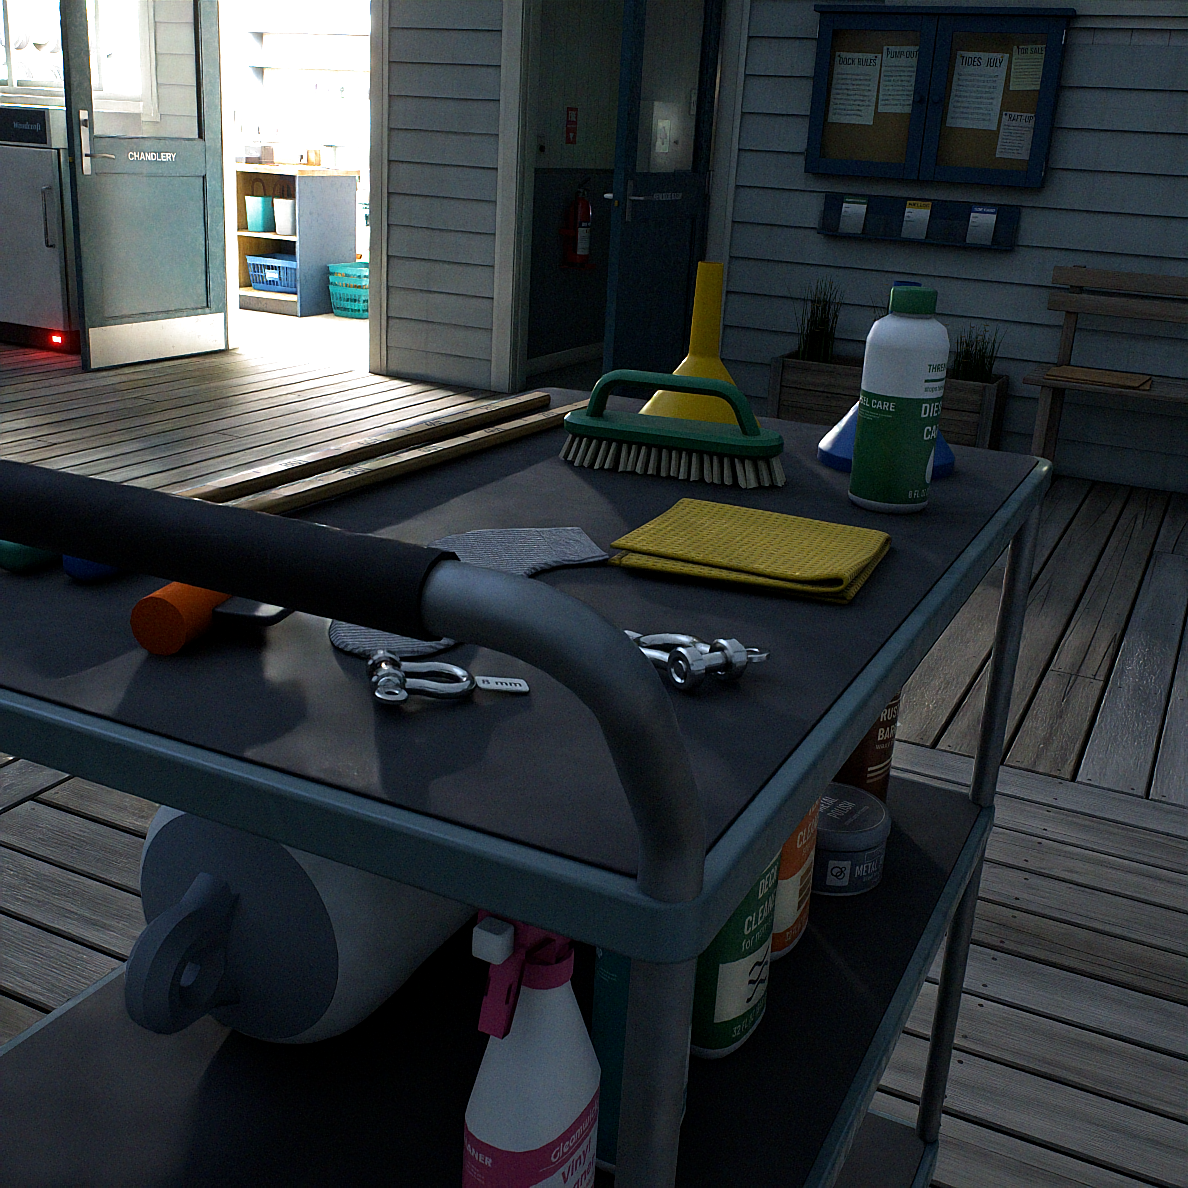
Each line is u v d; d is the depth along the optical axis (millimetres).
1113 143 5162
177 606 678
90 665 669
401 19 6337
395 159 6543
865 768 1293
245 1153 854
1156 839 2577
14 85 7519
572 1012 695
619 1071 824
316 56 12475
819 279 5795
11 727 628
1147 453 5402
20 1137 856
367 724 622
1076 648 3575
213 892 873
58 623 721
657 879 495
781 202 5780
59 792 2510
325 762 583
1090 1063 1924
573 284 7360
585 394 1447
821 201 5706
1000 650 1323
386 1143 869
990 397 5287
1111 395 5397
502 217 6359
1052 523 4802
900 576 887
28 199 6724
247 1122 880
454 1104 908
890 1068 1888
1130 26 5022
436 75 6339
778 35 5596
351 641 707
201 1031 965
